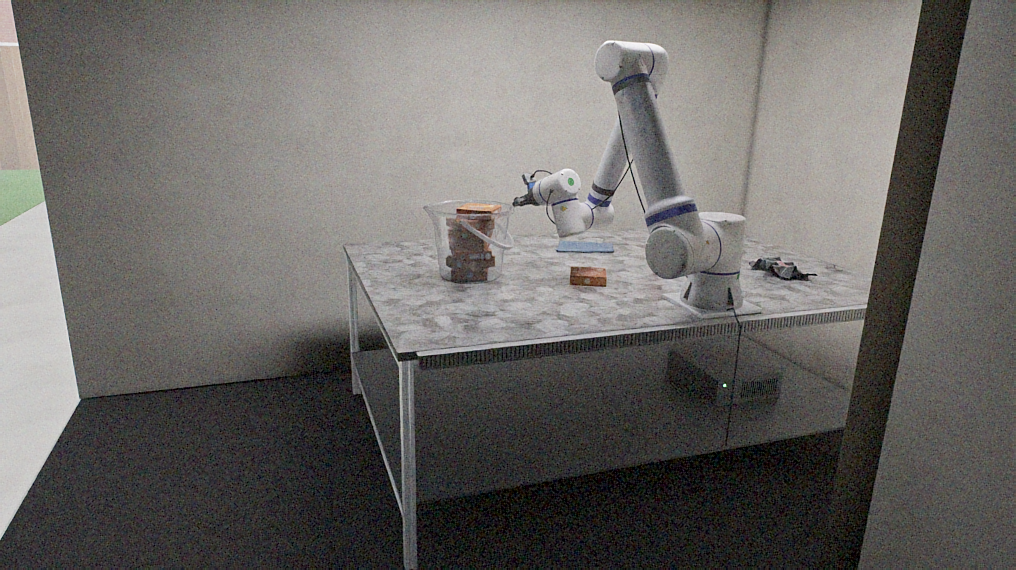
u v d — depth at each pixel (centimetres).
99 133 282.7
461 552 215.3
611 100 351.0
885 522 172.1
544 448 230.5
